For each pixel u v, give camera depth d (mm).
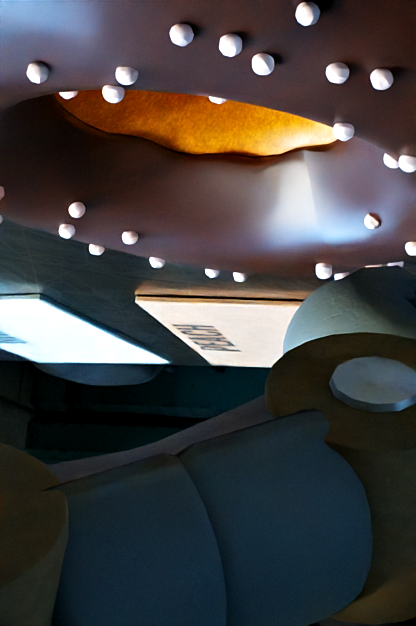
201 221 187
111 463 82
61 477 80
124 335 442
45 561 72
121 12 126
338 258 184
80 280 382
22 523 74
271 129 182
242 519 78
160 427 1207
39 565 71
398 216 168
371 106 137
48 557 72
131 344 447
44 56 134
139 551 75
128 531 76
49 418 1253
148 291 386
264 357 445
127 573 75
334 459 81
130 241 188
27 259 366
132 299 397
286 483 80
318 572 80
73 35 129
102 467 82
